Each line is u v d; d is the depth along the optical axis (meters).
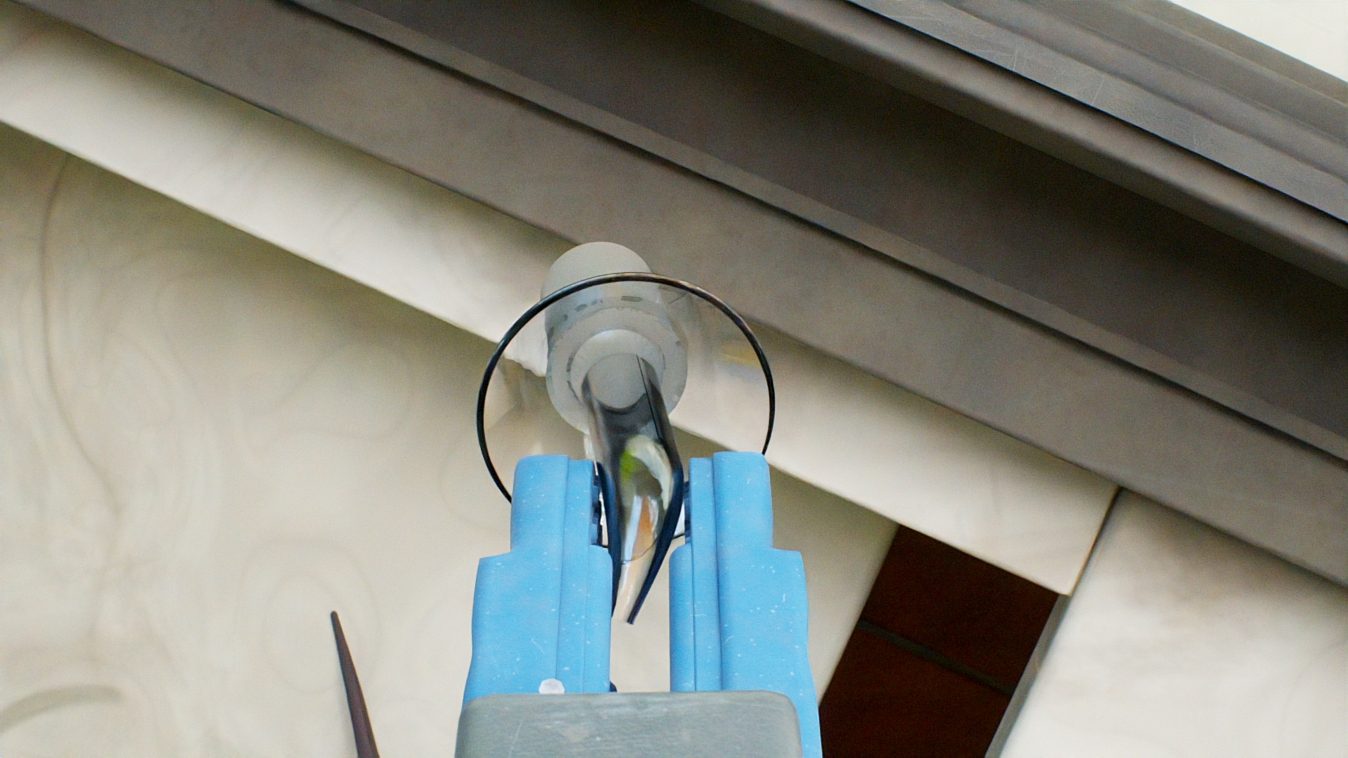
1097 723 0.448
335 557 0.547
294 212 0.464
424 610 0.545
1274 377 0.405
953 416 0.448
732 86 0.416
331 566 0.548
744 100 0.416
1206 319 0.407
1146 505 0.444
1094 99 0.340
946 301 0.413
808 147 0.415
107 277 0.551
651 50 0.418
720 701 0.185
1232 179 0.341
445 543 0.543
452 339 0.539
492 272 0.459
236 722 0.554
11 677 0.563
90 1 0.433
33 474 0.557
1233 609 0.443
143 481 0.553
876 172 0.413
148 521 0.554
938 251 0.413
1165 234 0.407
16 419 0.557
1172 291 0.407
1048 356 0.411
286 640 0.551
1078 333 0.404
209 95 0.465
